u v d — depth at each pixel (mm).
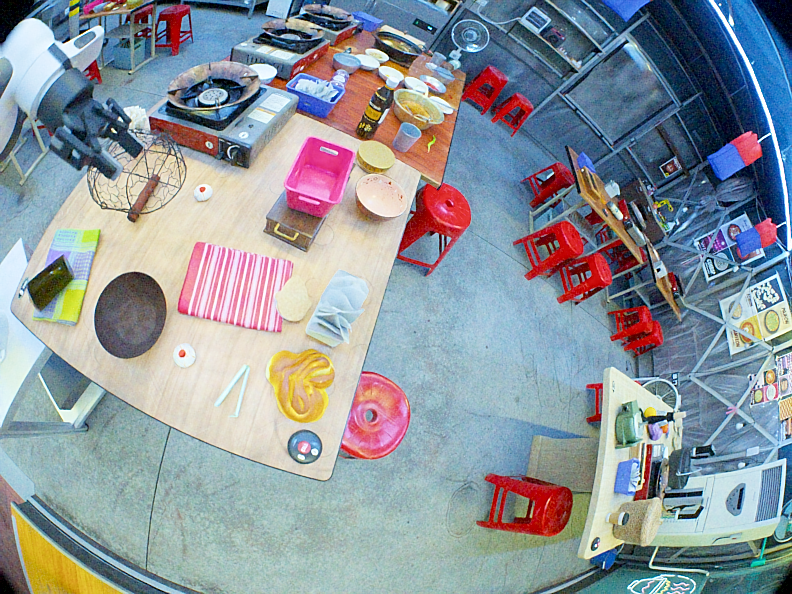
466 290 1901
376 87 1054
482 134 2737
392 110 1035
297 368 550
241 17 1905
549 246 2327
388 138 963
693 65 1258
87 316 402
